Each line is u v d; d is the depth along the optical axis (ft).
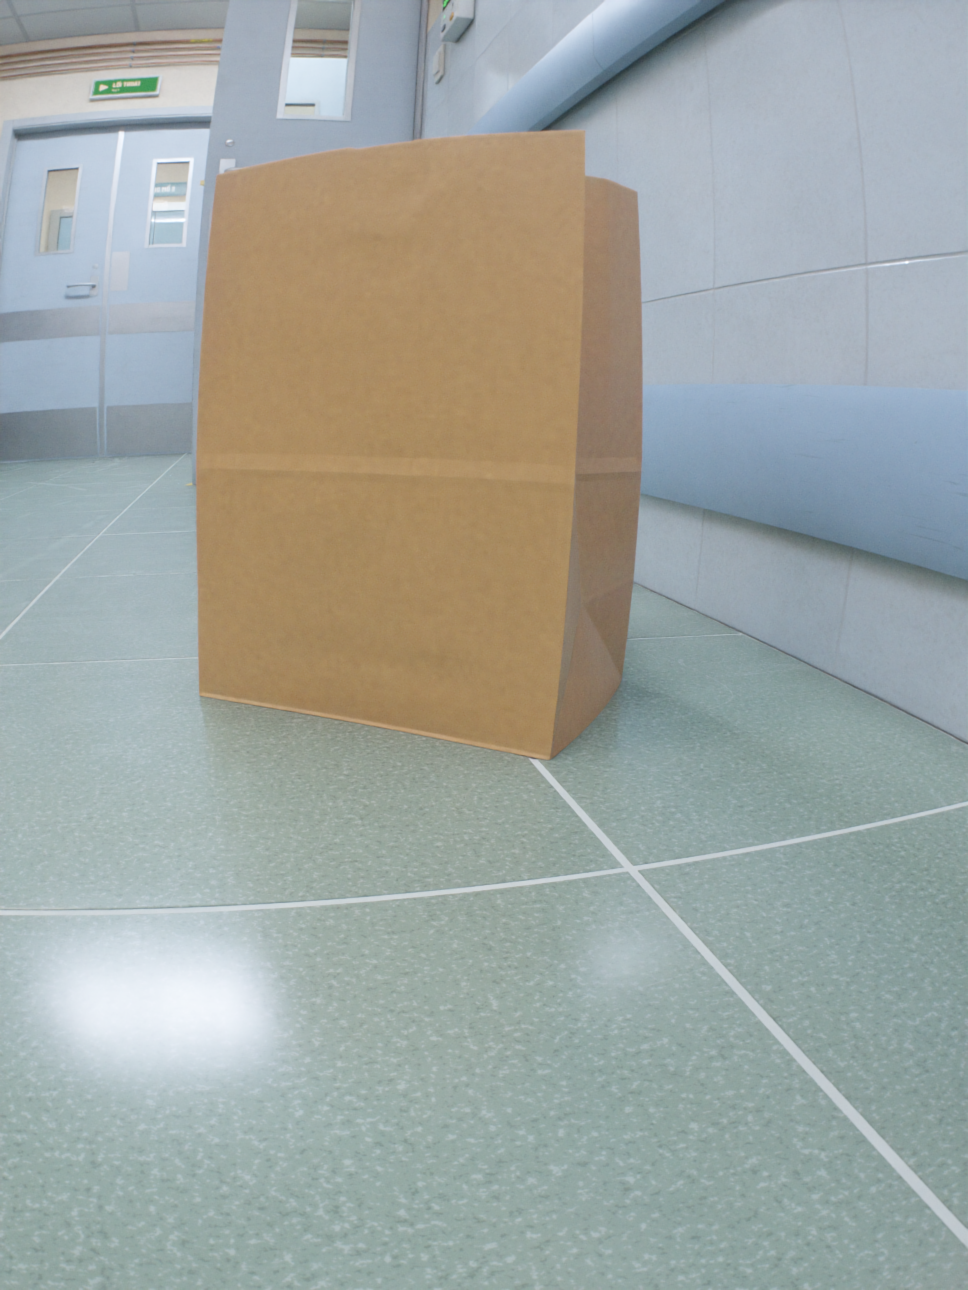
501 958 1.052
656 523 3.307
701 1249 0.551
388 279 1.577
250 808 1.461
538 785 1.595
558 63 3.280
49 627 2.615
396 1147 0.706
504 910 1.170
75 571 3.554
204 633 1.986
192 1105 0.742
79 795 1.461
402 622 1.773
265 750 1.721
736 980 0.992
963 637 1.793
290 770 1.630
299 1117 0.742
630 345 1.910
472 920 1.143
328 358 1.675
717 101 2.400
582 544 1.899
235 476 1.838
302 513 1.787
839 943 1.052
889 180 1.750
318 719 1.907
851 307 2.034
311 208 1.592
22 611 2.831
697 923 1.128
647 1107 0.763
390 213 1.531
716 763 1.700
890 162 1.723
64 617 2.749
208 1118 0.725
